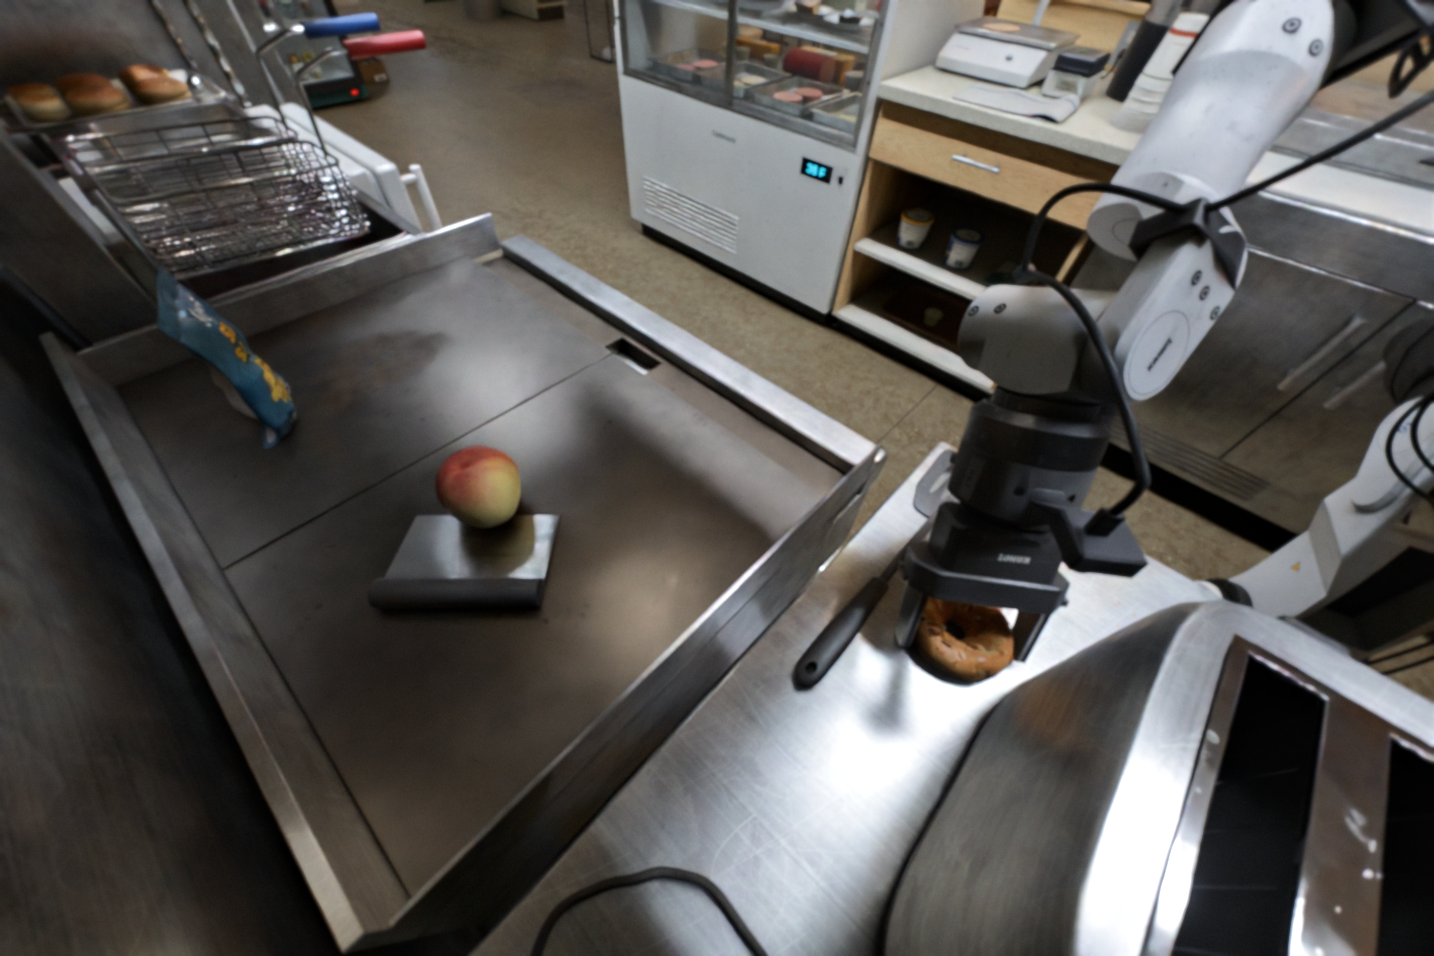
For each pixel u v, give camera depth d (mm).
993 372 360
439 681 442
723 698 414
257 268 999
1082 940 185
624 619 484
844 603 470
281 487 563
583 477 589
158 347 662
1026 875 220
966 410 1993
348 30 846
